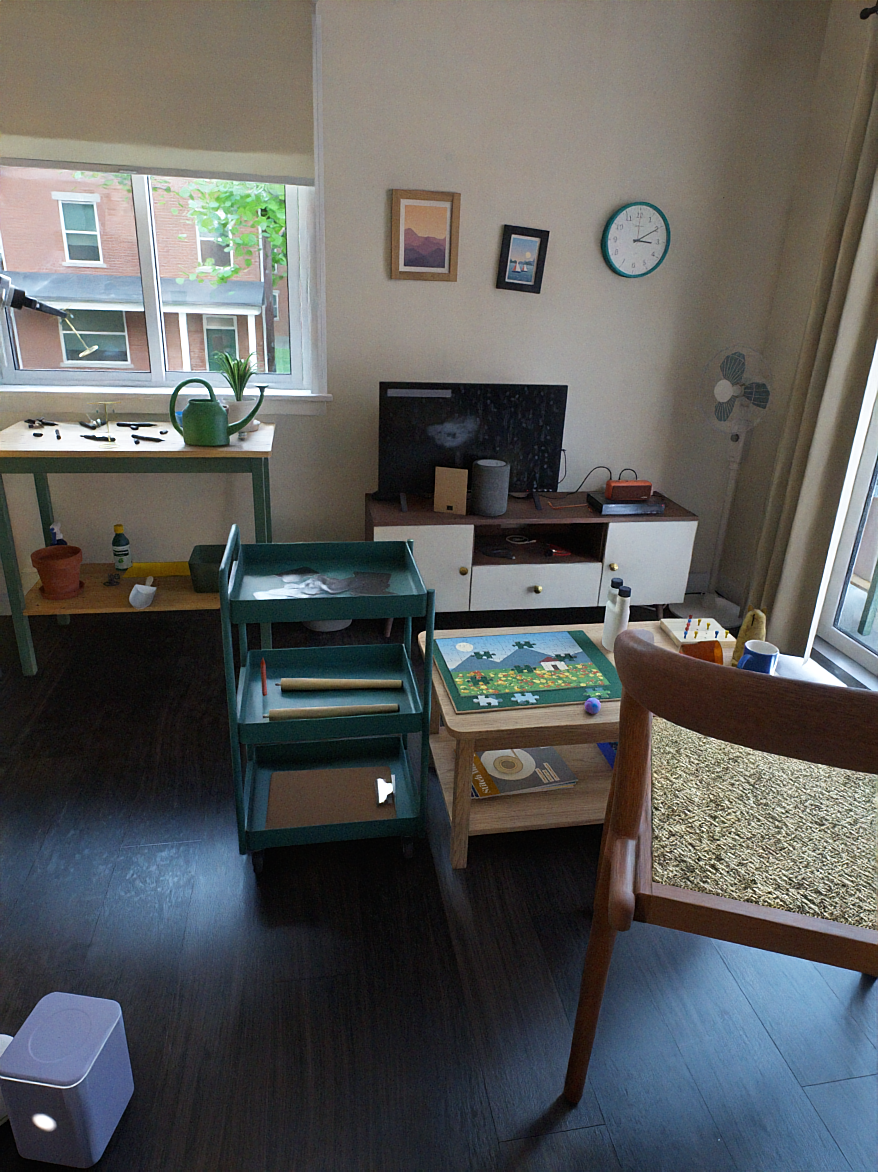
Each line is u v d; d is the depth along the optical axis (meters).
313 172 2.564
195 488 2.935
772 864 1.118
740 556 3.349
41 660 2.651
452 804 1.831
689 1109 1.288
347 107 2.544
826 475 2.609
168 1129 1.224
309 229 2.656
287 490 3.003
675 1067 1.356
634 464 3.231
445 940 1.597
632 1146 1.228
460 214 2.733
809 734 0.844
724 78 2.720
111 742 2.212
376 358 2.872
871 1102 1.312
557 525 3.248
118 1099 1.205
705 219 2.896
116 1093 1.196
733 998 1.494
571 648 1.971
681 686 0.914
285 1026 1.400
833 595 3.000
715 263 2.967
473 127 2.635
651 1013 1.456
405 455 2.819
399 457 2.818
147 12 2.324
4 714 2.326
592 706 1.672
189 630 2.920
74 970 1.492
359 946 1.573
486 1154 1.208
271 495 2.999
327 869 1.774
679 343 3.064
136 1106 1.255
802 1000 1.496
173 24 2.347
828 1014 1.470
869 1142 1.250
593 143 2.724
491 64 2.572
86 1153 1.139
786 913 1.031
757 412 3.194
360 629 2.991
